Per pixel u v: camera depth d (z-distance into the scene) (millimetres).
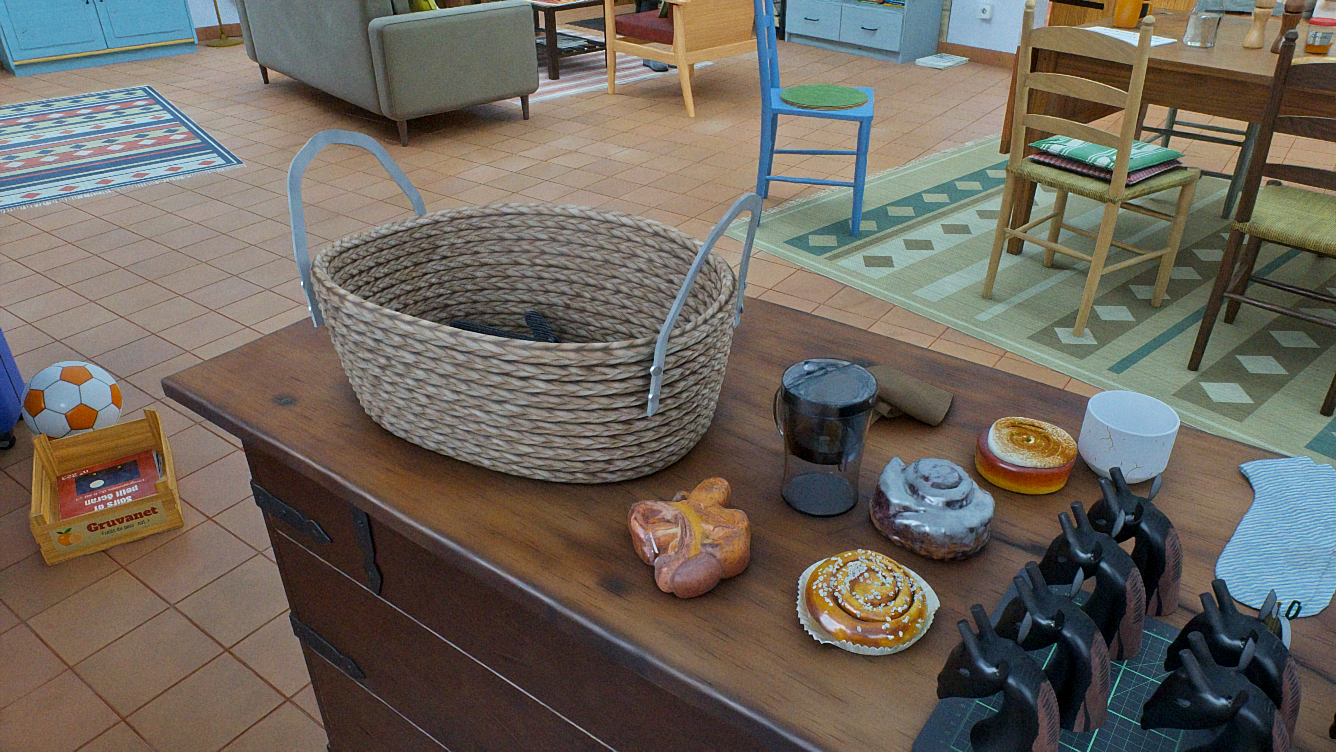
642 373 860
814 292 3147
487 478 960
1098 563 725
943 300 3076
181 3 6492
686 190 4041
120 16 6282
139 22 6367
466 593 998
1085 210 3774
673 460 968
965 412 1057
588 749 978
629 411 883
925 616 759
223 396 1104
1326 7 7075
